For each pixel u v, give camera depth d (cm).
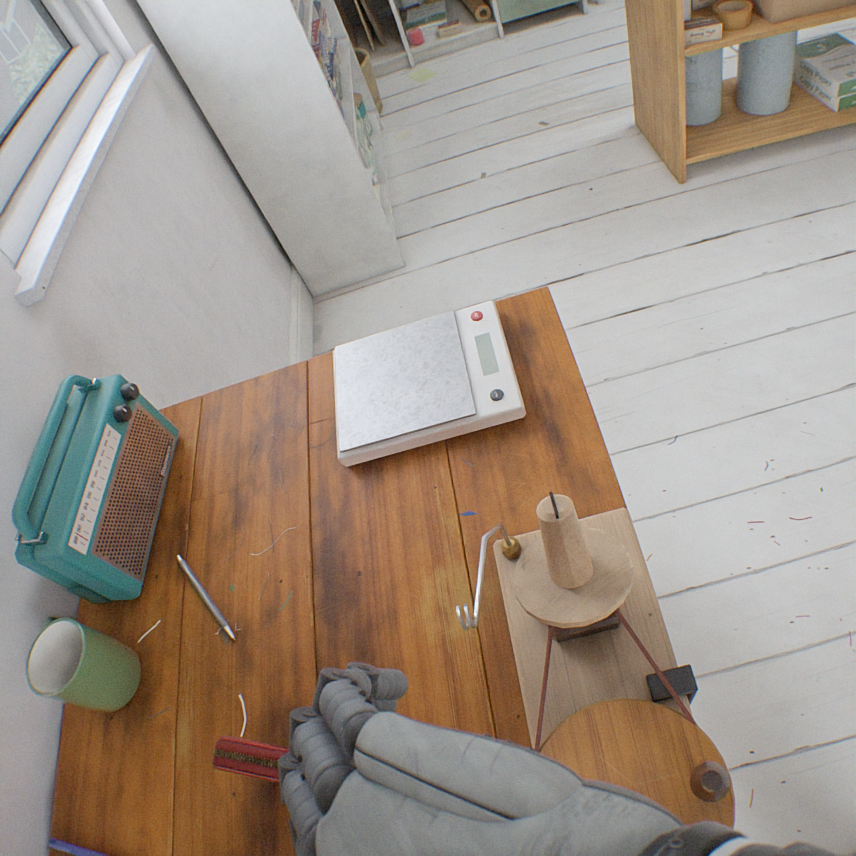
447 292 189.5
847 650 106.3
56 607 69.6
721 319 155.5
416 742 15.8
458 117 246.9
